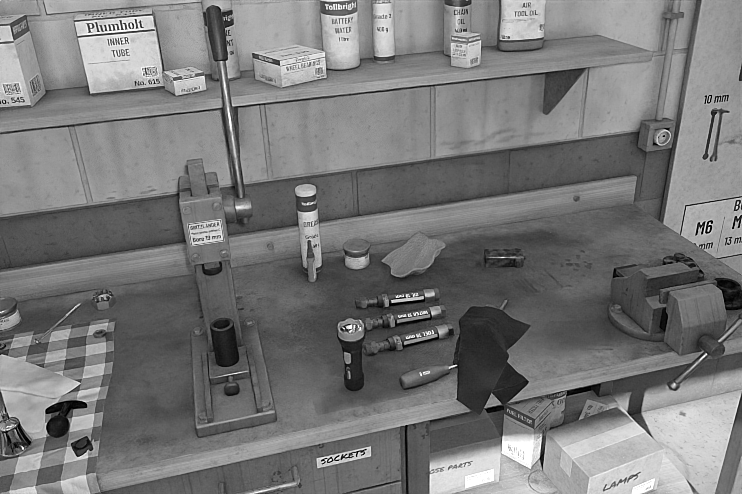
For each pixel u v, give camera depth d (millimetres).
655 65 1942
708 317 1362
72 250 1740
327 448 1333
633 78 1942
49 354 1527
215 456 1255
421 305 1645
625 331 1503
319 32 1661
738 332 1496
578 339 1497
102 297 1675
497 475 2041
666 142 1992
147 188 1720
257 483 1326
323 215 1879
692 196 2155
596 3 1814
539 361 1435
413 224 1938
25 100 1417
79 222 1713
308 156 1794
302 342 1531
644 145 2005
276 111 1719
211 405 1294
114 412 1347
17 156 1607
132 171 1692
